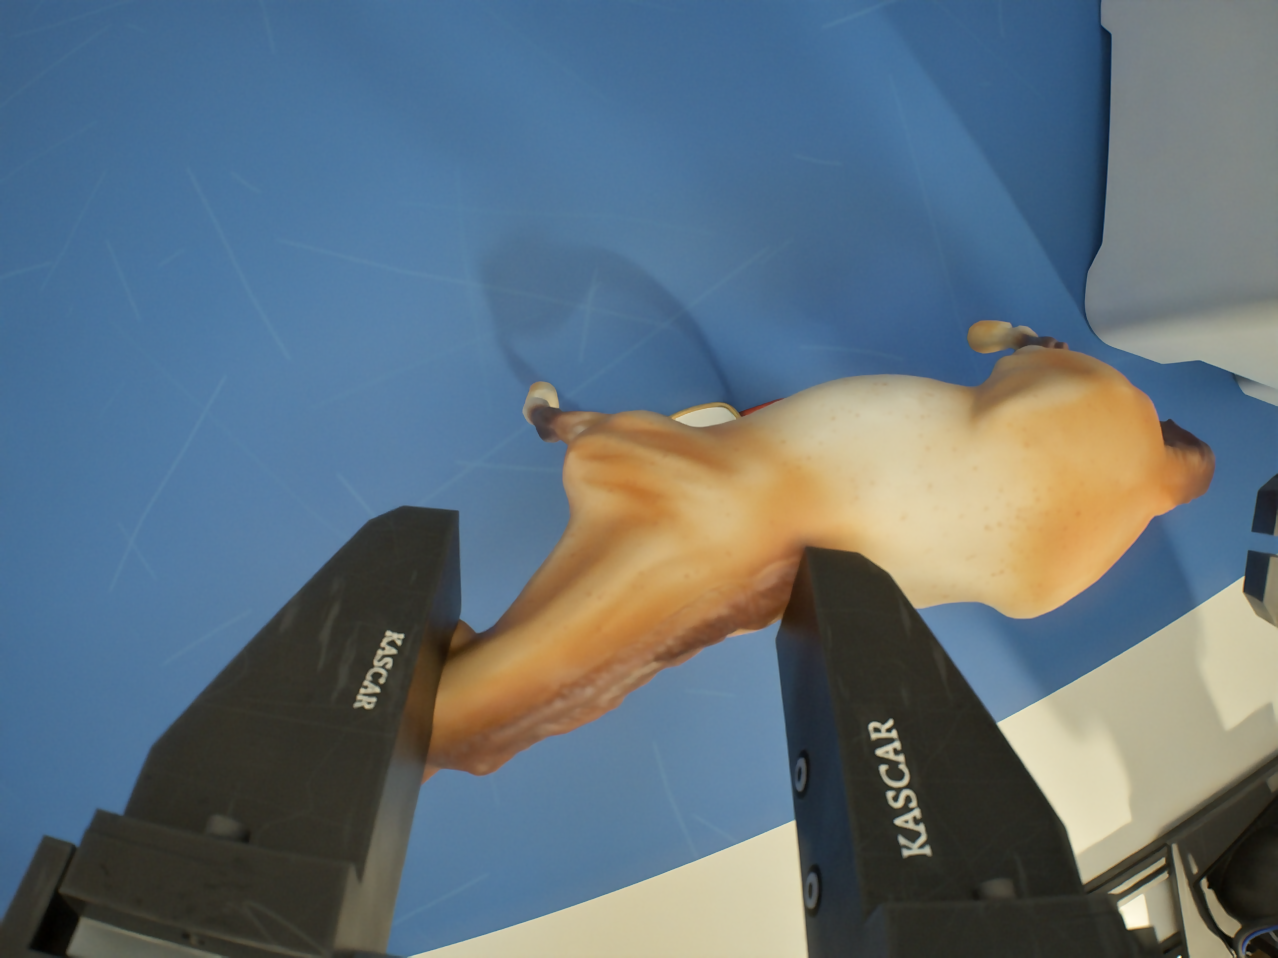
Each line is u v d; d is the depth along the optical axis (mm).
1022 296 452
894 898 98
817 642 136
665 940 443
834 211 445
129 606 422
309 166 427
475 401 434
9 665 416
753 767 444
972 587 164
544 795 437
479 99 432
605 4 436
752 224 442
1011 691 453
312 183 427
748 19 441
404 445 431
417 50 430
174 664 424
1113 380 164
